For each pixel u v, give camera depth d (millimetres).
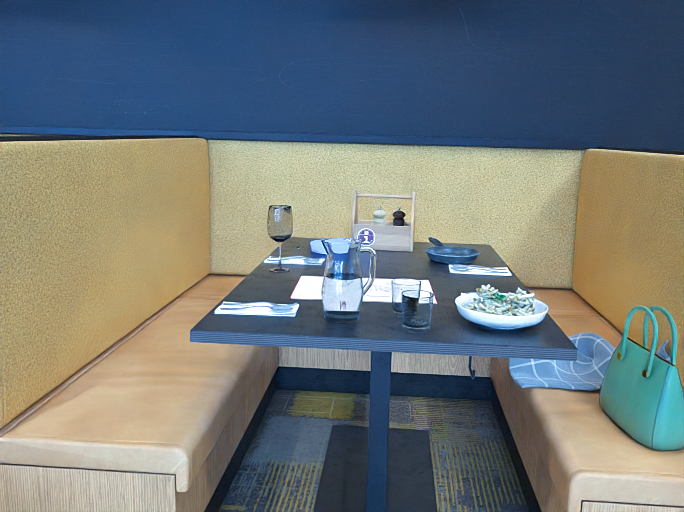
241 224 3374
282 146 3291
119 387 1943
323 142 3281
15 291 1644
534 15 3184
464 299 1712
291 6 3261
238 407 2251
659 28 3153
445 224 3294
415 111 3311
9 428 1660
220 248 3410
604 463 1563
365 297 1857
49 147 1798
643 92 3213
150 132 3287
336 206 3319
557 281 3316
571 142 3143
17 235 1643
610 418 1819
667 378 1615
